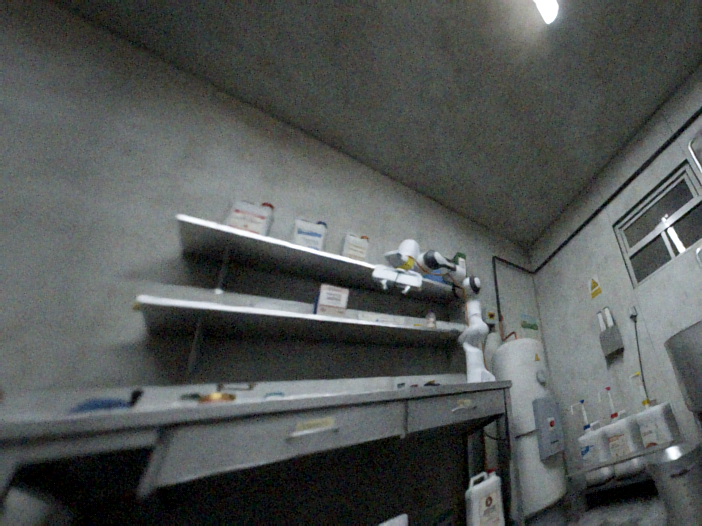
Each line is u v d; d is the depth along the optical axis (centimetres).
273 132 150.1
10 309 76.8
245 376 107.8
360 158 186.4
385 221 186.3
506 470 163.1
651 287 212.0
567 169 254.8
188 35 121.3
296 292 131.3
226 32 124.2
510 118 198.8
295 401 80.9
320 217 153.2
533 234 314.9
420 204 218.4
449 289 186.4
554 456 172.2
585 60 184.4
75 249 88.5
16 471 49.6
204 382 99.2
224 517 92.0
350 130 171.2
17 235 81.6
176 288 102.2
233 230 106.5
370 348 148.4
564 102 202.7
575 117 215.4
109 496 76.7
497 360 188.8
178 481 61.8
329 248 150.8
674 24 185.0
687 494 98.5
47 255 84.2
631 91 213.6
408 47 149.1
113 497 78.5
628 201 240.9
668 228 218.2
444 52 156.0
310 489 110.5
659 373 196.5
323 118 161.7
